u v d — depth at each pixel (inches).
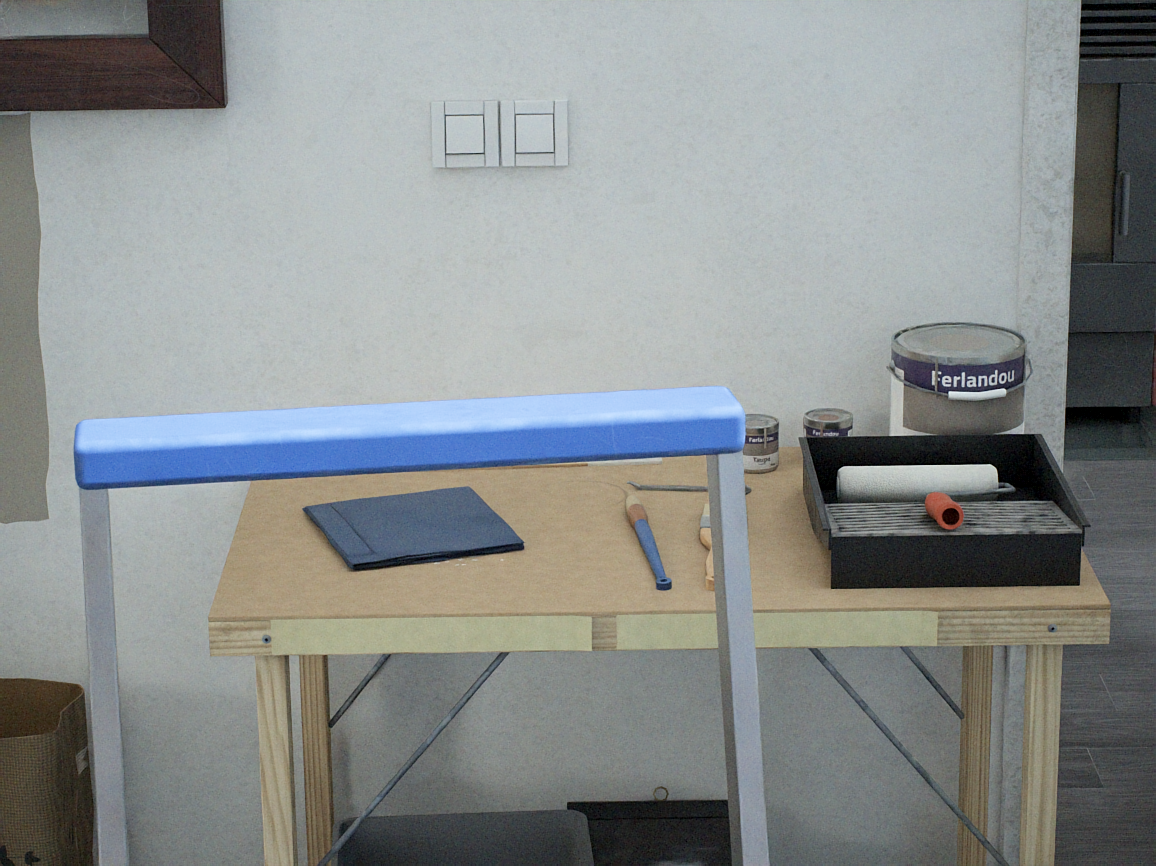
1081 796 173.78
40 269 139.05
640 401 76.68
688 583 122.94
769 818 147.66
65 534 142.97
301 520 131.38
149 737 146.15
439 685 145.43
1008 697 145.33
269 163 137.62
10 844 137.09
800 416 141.44
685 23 135.80
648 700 145.74
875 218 138.59
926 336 136.95
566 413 75.73
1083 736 182.35
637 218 138.51
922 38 136.08
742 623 76.34
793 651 145.02
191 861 148.16
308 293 139.48
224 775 146.78
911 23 135.87
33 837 136.84
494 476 137.13
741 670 76.26
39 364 140.42
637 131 137.28
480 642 120.31
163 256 138.91
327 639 120.23
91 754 146.40
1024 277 138.99
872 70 136.51
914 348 134.66
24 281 139.20
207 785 146.93
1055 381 140.51
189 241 138.70
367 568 125.21
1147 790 174.48
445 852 141.81
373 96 136.72
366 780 146.91
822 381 140.93
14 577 143.61
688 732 146.26
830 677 145.44
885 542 121.46
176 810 147.32
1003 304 139.86
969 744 142.88
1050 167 137.44
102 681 74.08
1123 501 225.89
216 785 146.94
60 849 137.74
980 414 133.75
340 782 146.93
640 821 146.88
